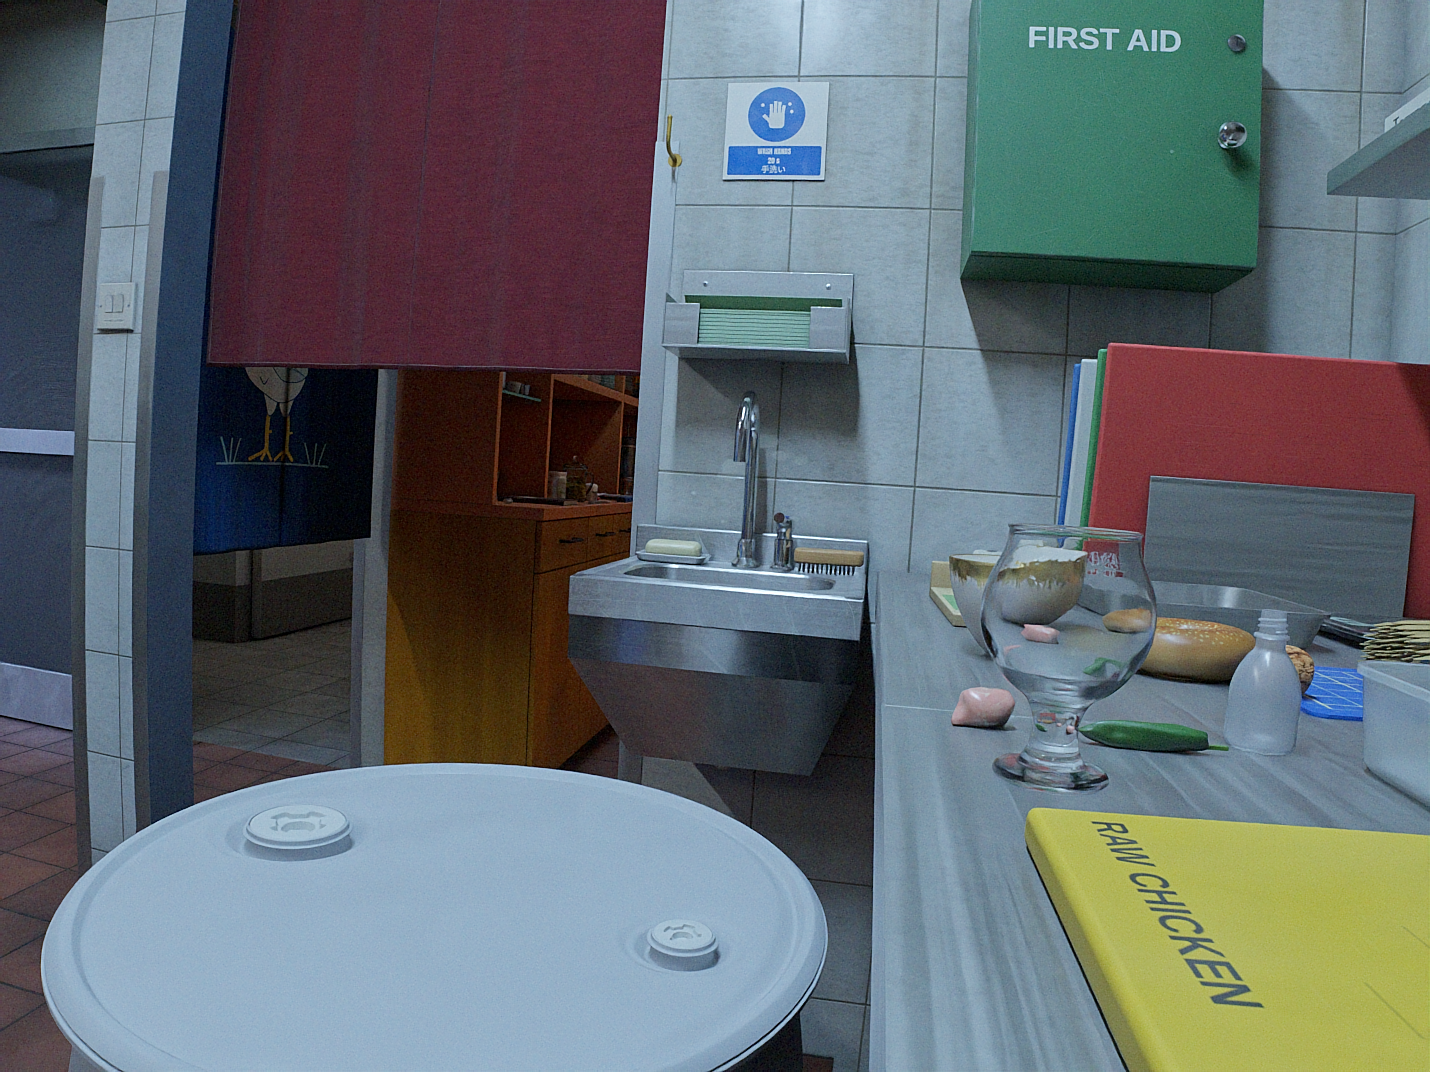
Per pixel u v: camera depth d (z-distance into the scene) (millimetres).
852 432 1298
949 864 274
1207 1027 162
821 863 1333
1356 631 747
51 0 2856
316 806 643
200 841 571
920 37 1253
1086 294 1225
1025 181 1092
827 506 1310
